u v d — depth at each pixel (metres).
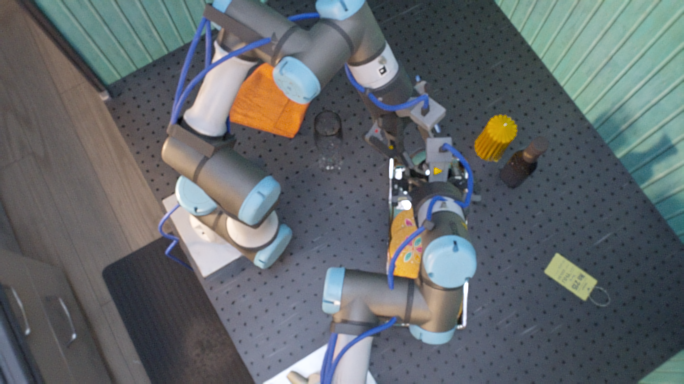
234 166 0.830
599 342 1.193
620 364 1.180
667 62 1.020
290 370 1.120
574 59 1.256
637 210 1.269
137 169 2.250
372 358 1.187
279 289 1.227
